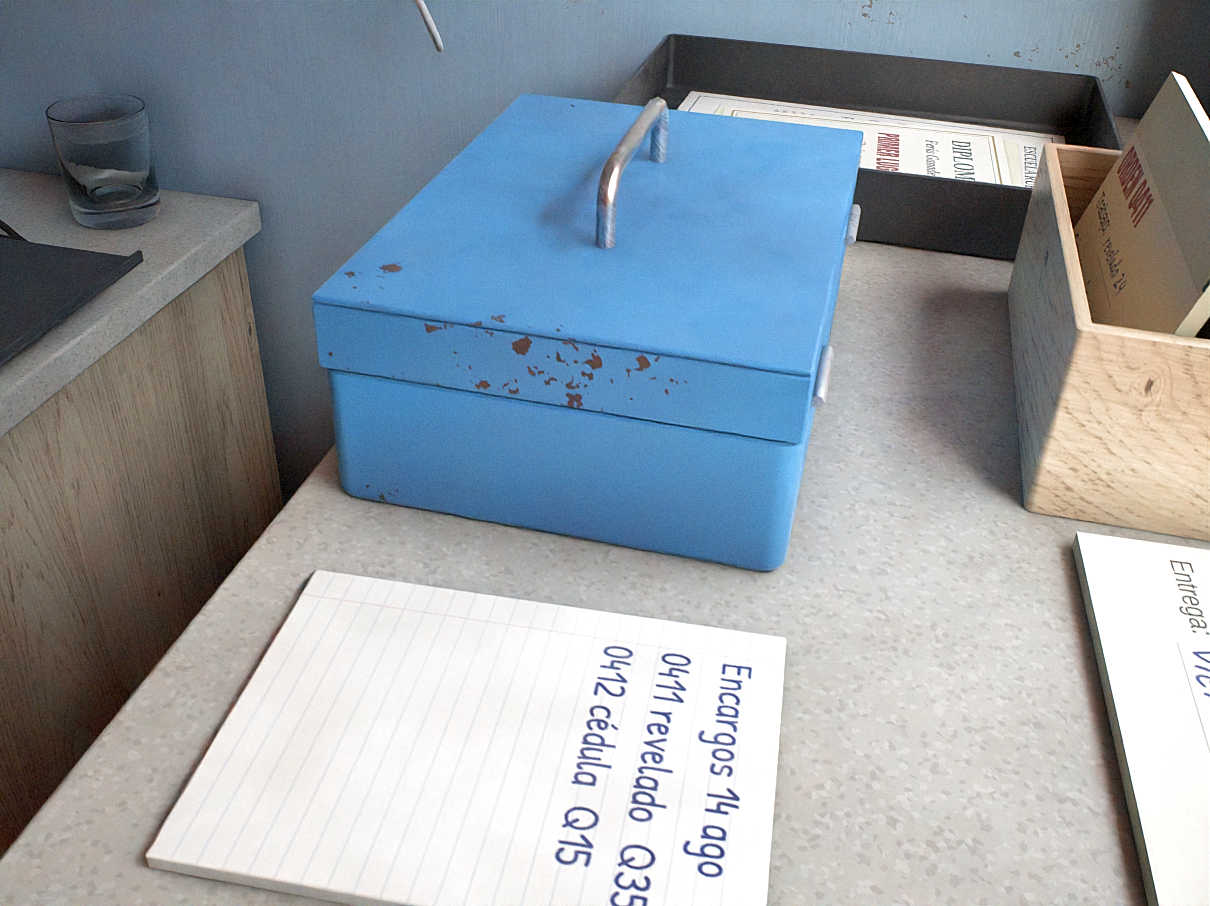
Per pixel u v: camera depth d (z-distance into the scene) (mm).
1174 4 858
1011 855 335
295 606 404
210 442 1158
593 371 404
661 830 331
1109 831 343
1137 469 450
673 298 423
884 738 371
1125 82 896
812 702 382
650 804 339
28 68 1127
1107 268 528
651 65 846
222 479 1193
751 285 434
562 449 425
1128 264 504
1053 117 859
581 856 323
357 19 1020
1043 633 414
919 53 921
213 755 348
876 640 408
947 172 768
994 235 667
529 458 431
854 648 404
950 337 595
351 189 1114
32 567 923
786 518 421
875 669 396
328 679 376
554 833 329
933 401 543
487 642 392
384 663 383
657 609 418
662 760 353
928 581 435
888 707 382
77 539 973
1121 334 423
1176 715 372
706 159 542
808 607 421
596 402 410
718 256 454
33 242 956
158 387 1053
